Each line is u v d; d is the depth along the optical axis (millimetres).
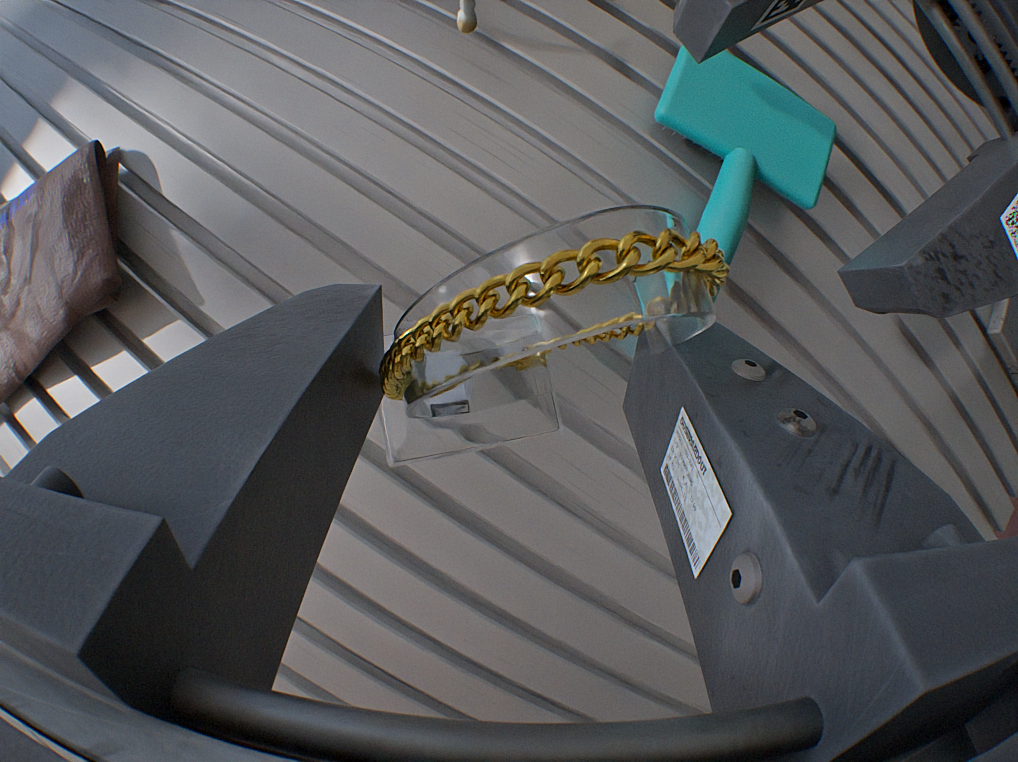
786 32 225
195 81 217
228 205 211
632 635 232
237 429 50
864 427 60
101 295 185
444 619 226
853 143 231
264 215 213
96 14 195
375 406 98
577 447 226
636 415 96
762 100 197
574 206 222
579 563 229
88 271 179
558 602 229
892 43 231
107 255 185
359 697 225
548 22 223
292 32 208
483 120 217
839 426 60
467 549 225
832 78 228
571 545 228
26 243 180
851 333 242
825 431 59
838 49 228
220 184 210
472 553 225
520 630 236
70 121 200
